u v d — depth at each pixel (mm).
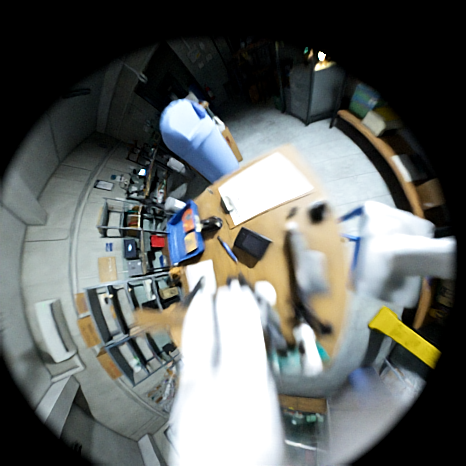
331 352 119
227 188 287
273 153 157
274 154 157
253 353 58
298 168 136
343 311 119
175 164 916
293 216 192
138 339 1071
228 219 309
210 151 412
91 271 685
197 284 167
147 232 1315
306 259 164
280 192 192
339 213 371
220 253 354
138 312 224
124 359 684
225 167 606
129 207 1303
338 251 129
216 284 386
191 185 1398
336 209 380
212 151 416
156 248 1918
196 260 439
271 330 178
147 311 286
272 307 259
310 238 175
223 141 372
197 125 216
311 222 165
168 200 819
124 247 1179
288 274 226
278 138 411
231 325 85
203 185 1228
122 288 1132
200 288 166
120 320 867
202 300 124
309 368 91
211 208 349
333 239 134
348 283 114
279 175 176
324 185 379
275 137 422
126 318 1042
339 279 133
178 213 428
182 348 378
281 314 244
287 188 176
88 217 585
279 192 193
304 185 144
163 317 253
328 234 141
